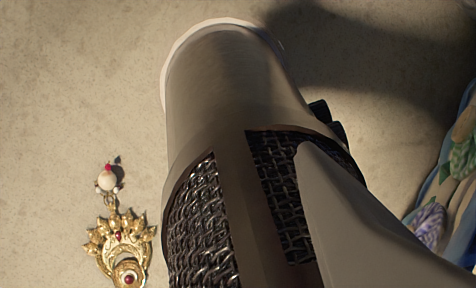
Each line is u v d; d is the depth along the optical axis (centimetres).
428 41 27.0
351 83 26.3
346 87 26.3
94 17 21.4
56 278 24.3
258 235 7.0
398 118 27.8
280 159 8.9
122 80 22.6
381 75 26.7
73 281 24.6
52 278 24.2
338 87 26.1
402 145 28.4
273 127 9.6
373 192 28.7
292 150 9.1
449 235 20.9
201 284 7.4
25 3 20.2
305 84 25.5
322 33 25.0
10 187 22.3
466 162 21.6
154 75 23.0
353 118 26.9
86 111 22.5
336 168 6.4
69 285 24.6
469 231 18.2
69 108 22.2
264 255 6.7
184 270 8.1
